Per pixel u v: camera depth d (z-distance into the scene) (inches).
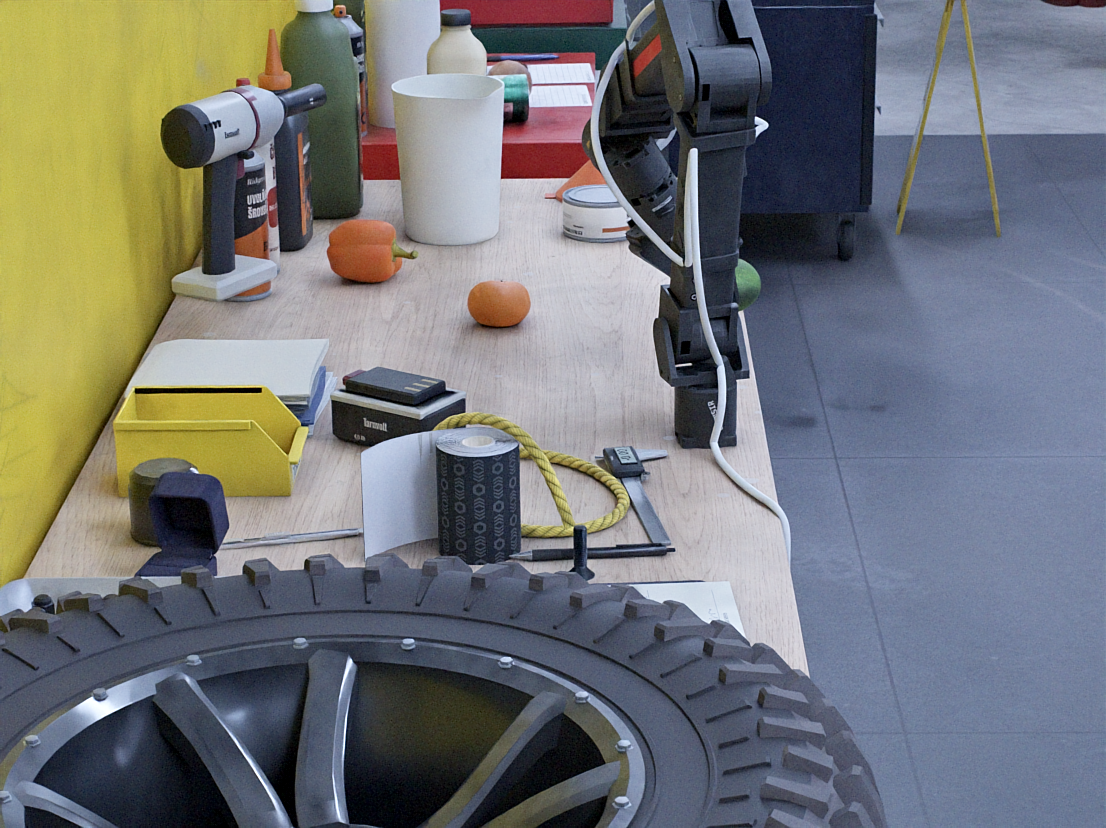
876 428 200.21
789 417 202.92
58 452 93.55
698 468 94.78
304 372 100.25
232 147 106.52
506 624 66.63
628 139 102.74
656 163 101.98
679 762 59.45
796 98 237.77
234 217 114.32
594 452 96.55
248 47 144.50
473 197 123.50
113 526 90.11
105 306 102.55
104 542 88.71
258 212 114.72
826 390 209.03
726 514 90.39
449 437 86.75
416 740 65.16
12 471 86.28
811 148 239.33
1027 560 174.68
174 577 81.69
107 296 102.98
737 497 91.94
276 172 122.10
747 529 89.03
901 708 153.38
